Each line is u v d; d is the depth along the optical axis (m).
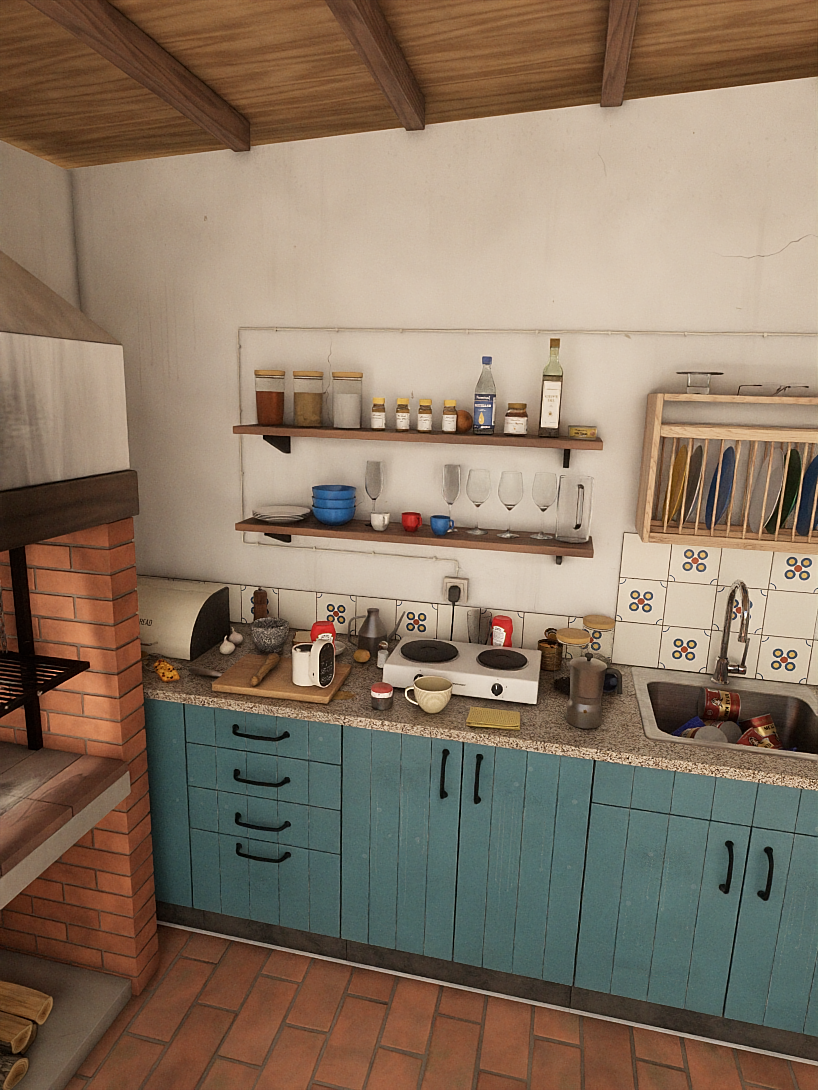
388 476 2.374
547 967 1.960
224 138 2.144
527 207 2.104
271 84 1.986
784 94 1.901
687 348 2.084
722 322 2.049
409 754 1.921
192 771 2.098
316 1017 2.007
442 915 2.003
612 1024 2.012
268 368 2.392
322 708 1.934
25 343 1.443
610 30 1.582
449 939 2.015
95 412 1.672
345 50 1.808
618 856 1.843
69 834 1.666
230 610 2.611
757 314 2.024
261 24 1.672
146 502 2.606
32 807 1.662
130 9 1.593
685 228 2.021
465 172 2.123
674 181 2.003
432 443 2.317
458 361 2.243
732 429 1.875
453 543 2.142
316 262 2.281
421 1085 1.822
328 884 2.071
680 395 1.883
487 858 1.932
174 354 2.459
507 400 2.234
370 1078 1.833
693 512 2.176
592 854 1.859
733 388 2.078
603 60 1.905
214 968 2.169
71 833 1.672
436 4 1.610
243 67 1.882
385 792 1.963
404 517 2.229
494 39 1.775
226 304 2.379
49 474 1.538
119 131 2.288
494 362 2.219
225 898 2.169
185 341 2.440
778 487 1.948
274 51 1.802
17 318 1.446
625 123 2.001
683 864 1.807
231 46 1.770
